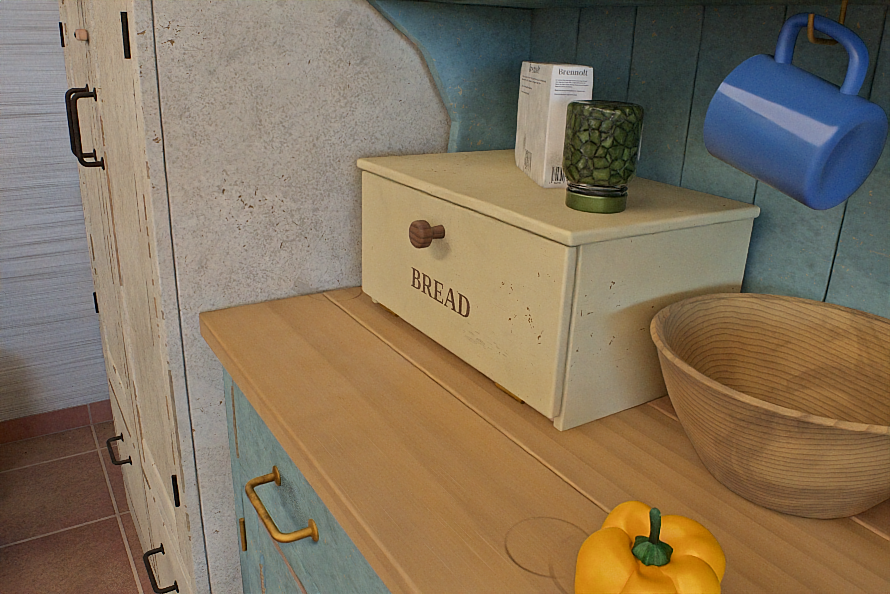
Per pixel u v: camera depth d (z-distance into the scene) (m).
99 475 1.968
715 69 0.704
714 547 0.358
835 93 0.431
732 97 0.469
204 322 0.821
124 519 1.792
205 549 0.973
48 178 1.939
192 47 0.757
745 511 0.512
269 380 0.685
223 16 0.764
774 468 0.466
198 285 0.844
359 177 0.917
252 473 0.821
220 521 0.964
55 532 1.730
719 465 0.514
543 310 0.585
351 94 0.875
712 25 0.698
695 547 0.354
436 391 0.677
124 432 1.544
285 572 0.771
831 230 0.627
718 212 0.631
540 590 0.431
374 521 0.489
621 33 0.801
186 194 0.803
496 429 0.614
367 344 0.774
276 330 0.802
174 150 0.781
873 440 0.420
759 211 0.663
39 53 1.832
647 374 0.655
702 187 0.741
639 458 0.577
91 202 1.440
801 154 0.430
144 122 0.754
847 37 0.424
